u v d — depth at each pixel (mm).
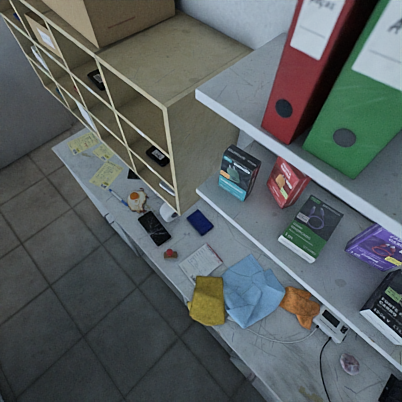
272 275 1019
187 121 507
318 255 536
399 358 446
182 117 487
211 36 546
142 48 525
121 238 2053
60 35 639
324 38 216
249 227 569
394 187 291
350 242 532
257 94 371
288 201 564
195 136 565
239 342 907
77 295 1837
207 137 607
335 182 296
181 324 1741
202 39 541
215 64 497
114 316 1768
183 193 710
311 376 857
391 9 183
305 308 948
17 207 2196
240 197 594
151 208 1176
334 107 256
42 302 1815
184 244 1090
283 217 581
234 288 988
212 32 554
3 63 1919
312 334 918
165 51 520
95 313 1777
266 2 448
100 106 836
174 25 569
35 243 2034
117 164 1302
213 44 531
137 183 1244
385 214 274
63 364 1631
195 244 1089
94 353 1660
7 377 1603
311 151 312
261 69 400
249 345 902
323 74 243
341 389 840
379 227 439
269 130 331
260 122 343
